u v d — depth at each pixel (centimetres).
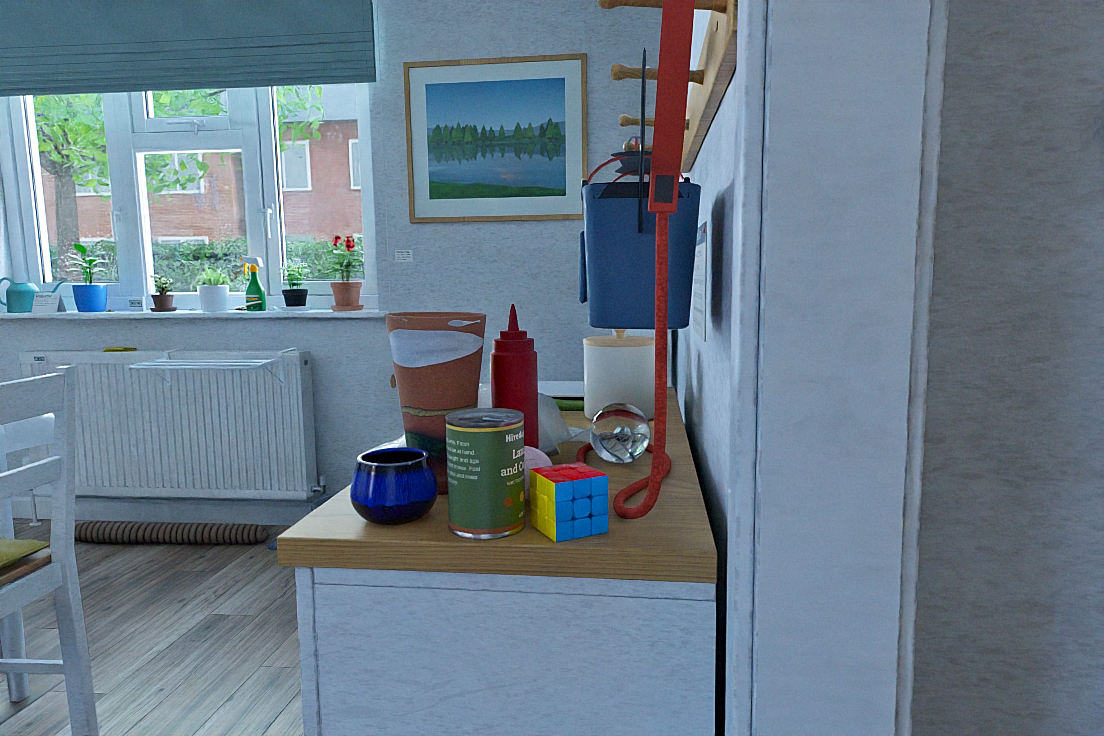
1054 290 63.3
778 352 51.3
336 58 271.5
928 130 49.1
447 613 67.9
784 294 50.8
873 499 51.8
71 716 162.6
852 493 51.9
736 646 55.3
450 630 68.1
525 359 81.8
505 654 67.6
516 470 67.3
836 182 49.4
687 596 64.7
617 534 67.4
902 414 50.8
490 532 66.4
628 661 66.2
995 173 62.8
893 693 53.3
